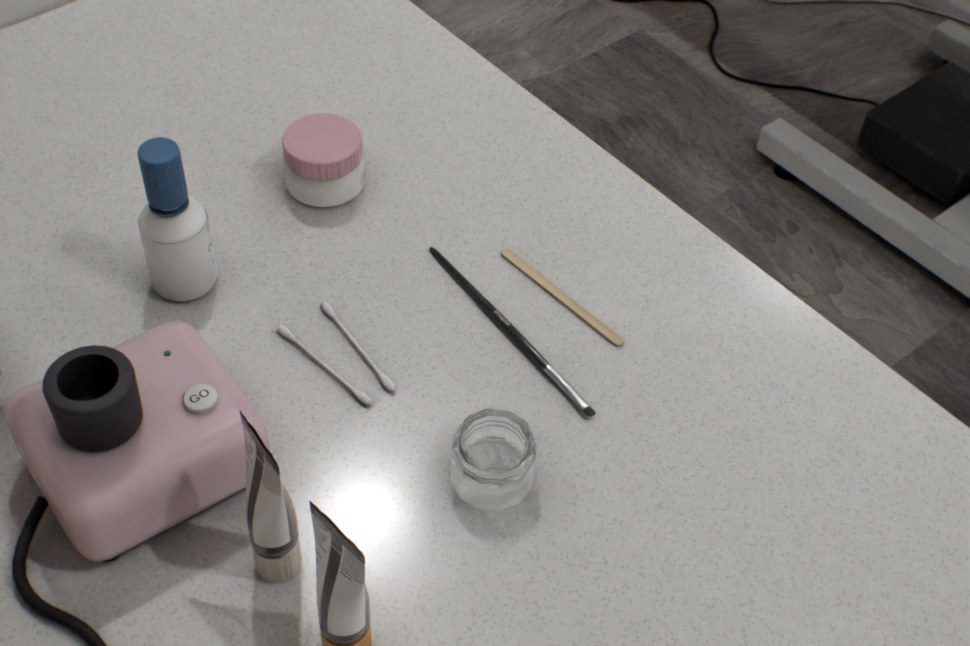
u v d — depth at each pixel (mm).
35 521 581
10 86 811
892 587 592
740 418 655
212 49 846
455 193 761
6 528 595
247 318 688
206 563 586
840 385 673
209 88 818
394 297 702
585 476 627
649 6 2462
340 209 748
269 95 816
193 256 669
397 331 686
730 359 682
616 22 2423
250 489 539
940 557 604
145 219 660
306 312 692
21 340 671
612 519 611
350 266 717
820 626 577
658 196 766
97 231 727
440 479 622
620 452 638
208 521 601
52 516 600
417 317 693
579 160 785
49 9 137
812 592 589
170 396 587
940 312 1947
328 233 734
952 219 1986
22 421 577
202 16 870
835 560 601
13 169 760
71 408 541
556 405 656
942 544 609
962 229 1971
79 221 732
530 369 671
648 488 624
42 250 716
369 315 693
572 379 668
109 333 677
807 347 690
